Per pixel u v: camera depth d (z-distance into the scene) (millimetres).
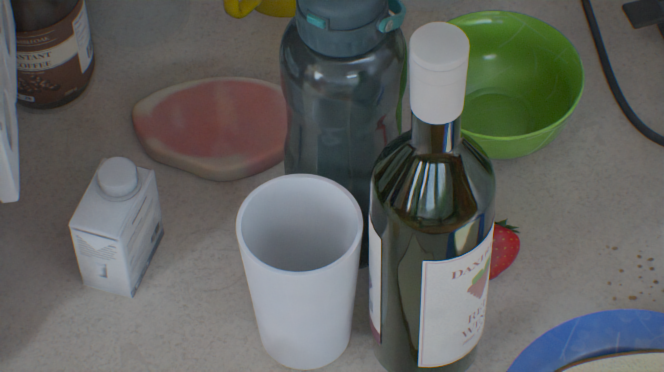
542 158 1245
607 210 1214
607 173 1235
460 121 1257
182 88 1267
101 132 1269
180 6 1348
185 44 1323
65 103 1279
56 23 1230
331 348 1122
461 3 1343
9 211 1225
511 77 1275
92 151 1258
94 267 1157
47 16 1235
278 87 1268
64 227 1215
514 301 1167
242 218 1063
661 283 1174
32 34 1205
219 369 1139
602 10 1336
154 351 1149
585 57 1305
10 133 1087
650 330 1130
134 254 1153
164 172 1244
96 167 1249
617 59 1304
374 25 1009
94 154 1256
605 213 1212
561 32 1322
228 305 1171
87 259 1152
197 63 1310
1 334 1159
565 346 1125
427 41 913
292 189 1088
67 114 1281
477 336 1106
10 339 1157
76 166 1250
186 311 1168
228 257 1196
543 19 1331
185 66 1308
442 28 919
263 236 1106
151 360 1144
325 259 1136
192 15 1342
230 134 1240
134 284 1170
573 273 1181
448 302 1045
